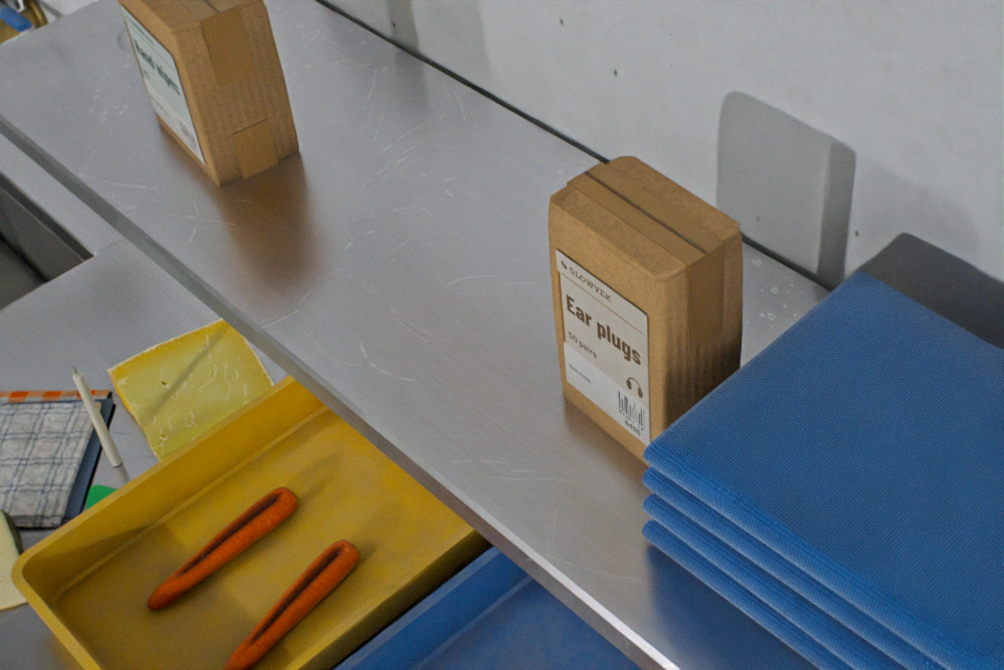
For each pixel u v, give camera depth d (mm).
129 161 1007
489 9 983
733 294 697
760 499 629
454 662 1260
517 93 1014
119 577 1359
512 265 892
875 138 767
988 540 602
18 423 1509
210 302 909
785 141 824
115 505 1361
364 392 820
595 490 753
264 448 1466
